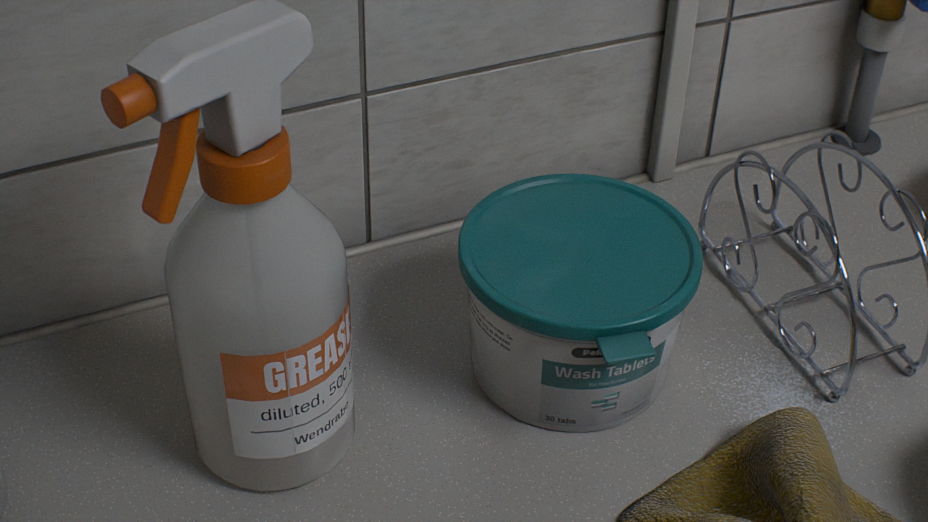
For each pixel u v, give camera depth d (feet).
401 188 2.507
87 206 2.223
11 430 2.137
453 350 2.324
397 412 2.198
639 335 1.980
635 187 2.260
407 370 2.281
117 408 2.187
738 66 2.689
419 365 2.291
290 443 1.967
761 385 2.264
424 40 2.316
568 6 2.406
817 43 2.748
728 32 2.621
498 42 2.389
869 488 2.072
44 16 1.975
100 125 2.139
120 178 2.217
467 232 2.148
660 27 2.534
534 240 2.144
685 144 2.768
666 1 2.499
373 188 2.477
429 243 2.570
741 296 2.458
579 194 2.250
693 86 2.672
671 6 2.489
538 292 2.039
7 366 2.261
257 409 1.905
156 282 2.390
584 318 1.991
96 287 2.337
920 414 2.209
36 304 2.302
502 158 2.570
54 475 2.061
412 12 2.268
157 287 2.398
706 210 2.525
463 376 2.271
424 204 2.558
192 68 1.572
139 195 2.256
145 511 2.009
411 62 2.334
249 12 1.672
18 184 2.136
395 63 2.321
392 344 2.334
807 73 2.793
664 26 2.537
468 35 2.351
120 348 2.308
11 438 2.123
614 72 2.555
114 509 2.009
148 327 2.354
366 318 2.388
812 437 1.995
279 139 1.760
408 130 2.427
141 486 2.050
